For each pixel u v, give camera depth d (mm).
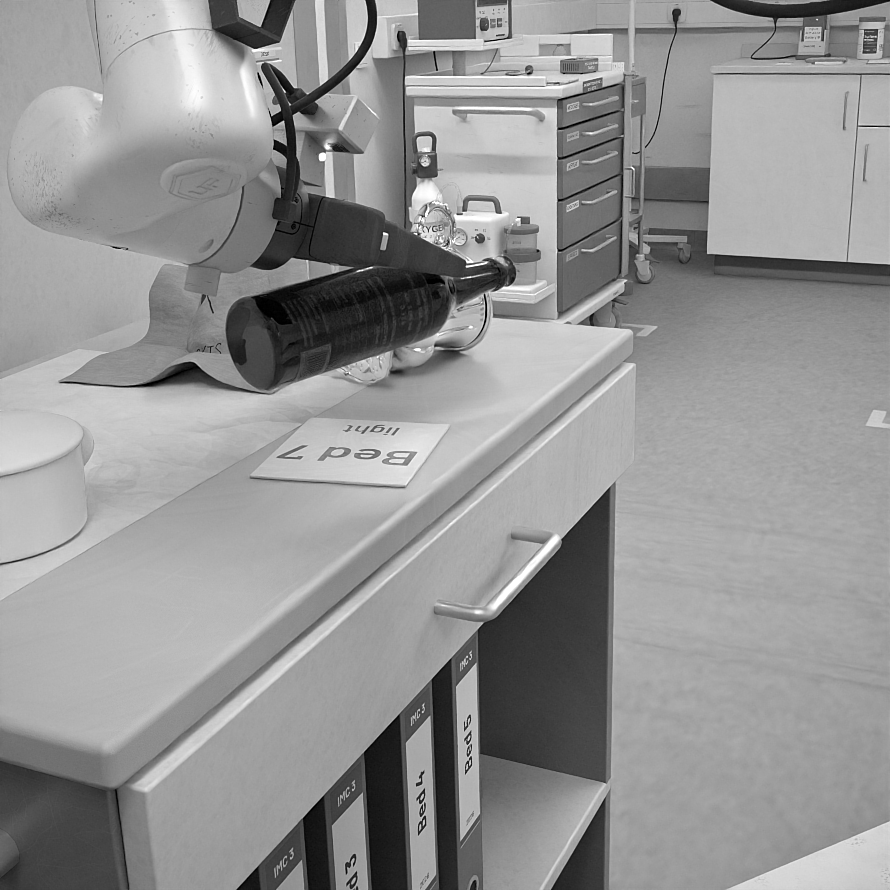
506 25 4383
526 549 973
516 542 952
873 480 3471
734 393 4218
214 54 611
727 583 2915
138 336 1205
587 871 1361
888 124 5305
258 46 632
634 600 2850
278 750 673
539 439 990
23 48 1156
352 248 761
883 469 3544
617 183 4703
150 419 972
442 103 4285
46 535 742
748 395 4194
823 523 3213
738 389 4257
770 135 5516
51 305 1227
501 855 1213
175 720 597
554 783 1319
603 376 1114
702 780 2210
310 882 856
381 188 4578
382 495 816
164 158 607
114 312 1310
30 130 664
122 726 570
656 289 5629
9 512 723
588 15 6071
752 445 3753
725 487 3455
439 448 894
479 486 902
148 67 605
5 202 1158
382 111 4519
